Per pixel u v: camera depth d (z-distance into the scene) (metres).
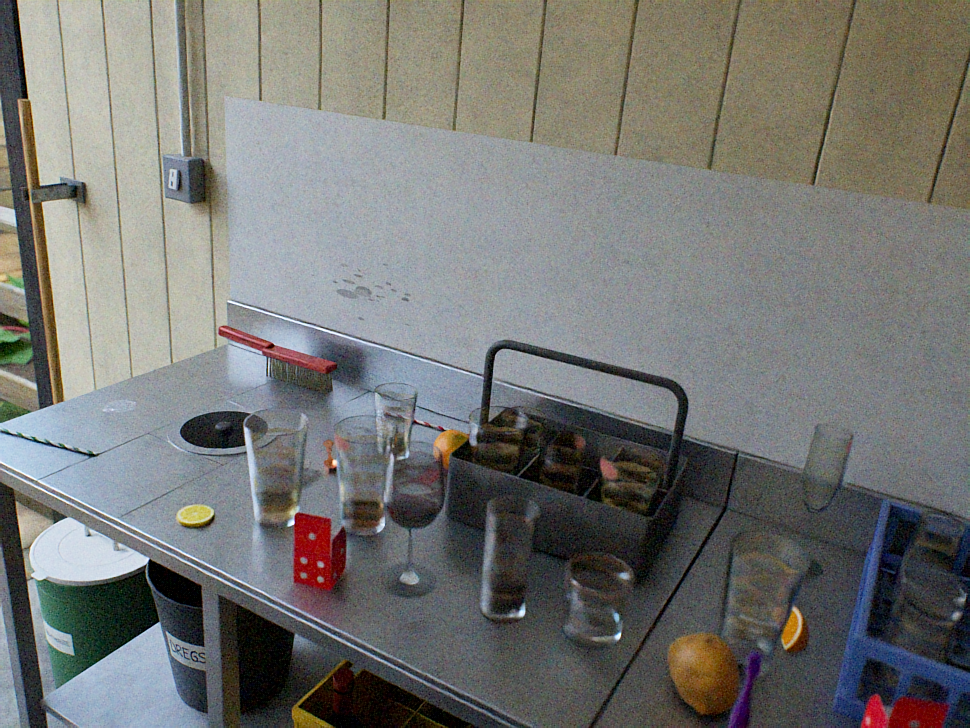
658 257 1.296
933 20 1.035
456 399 1.556
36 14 1.858
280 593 1.056
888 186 1.112
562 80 1.295
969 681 0.860
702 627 1.064
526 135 1.352
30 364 3.946
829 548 1.262
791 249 1.193
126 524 1.168
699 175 1.229
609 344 1.380
